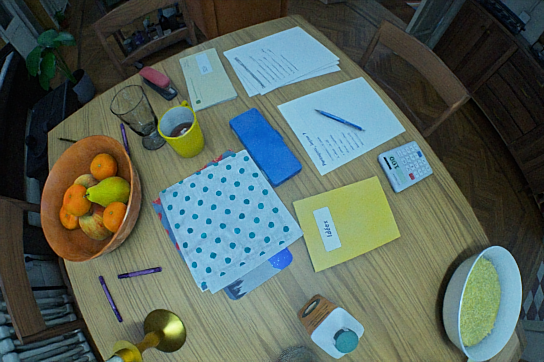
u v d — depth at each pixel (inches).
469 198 50.79
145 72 20.05
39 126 30.40
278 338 14.20
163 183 18.01
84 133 19.44
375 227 17.12
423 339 13.98
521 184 54.08
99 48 66.41
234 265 15.84
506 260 12.98
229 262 15.90
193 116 17.06
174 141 15.71
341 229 16.97
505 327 10.83
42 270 32.53
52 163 17.97
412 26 56.37
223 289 15.35
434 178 19.50
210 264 15.75
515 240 46.35
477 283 13.65
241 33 25.47
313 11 76.58
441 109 61.83
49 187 13.18
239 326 14.40
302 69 23.23
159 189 17.80
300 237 17.05
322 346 9.85
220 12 50.35
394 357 13.51
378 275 16.13
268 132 19.10
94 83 59.23
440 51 58.63
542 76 30.11
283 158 18.30
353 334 9.05
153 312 14.03
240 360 13.39
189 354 13.25
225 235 16.60
